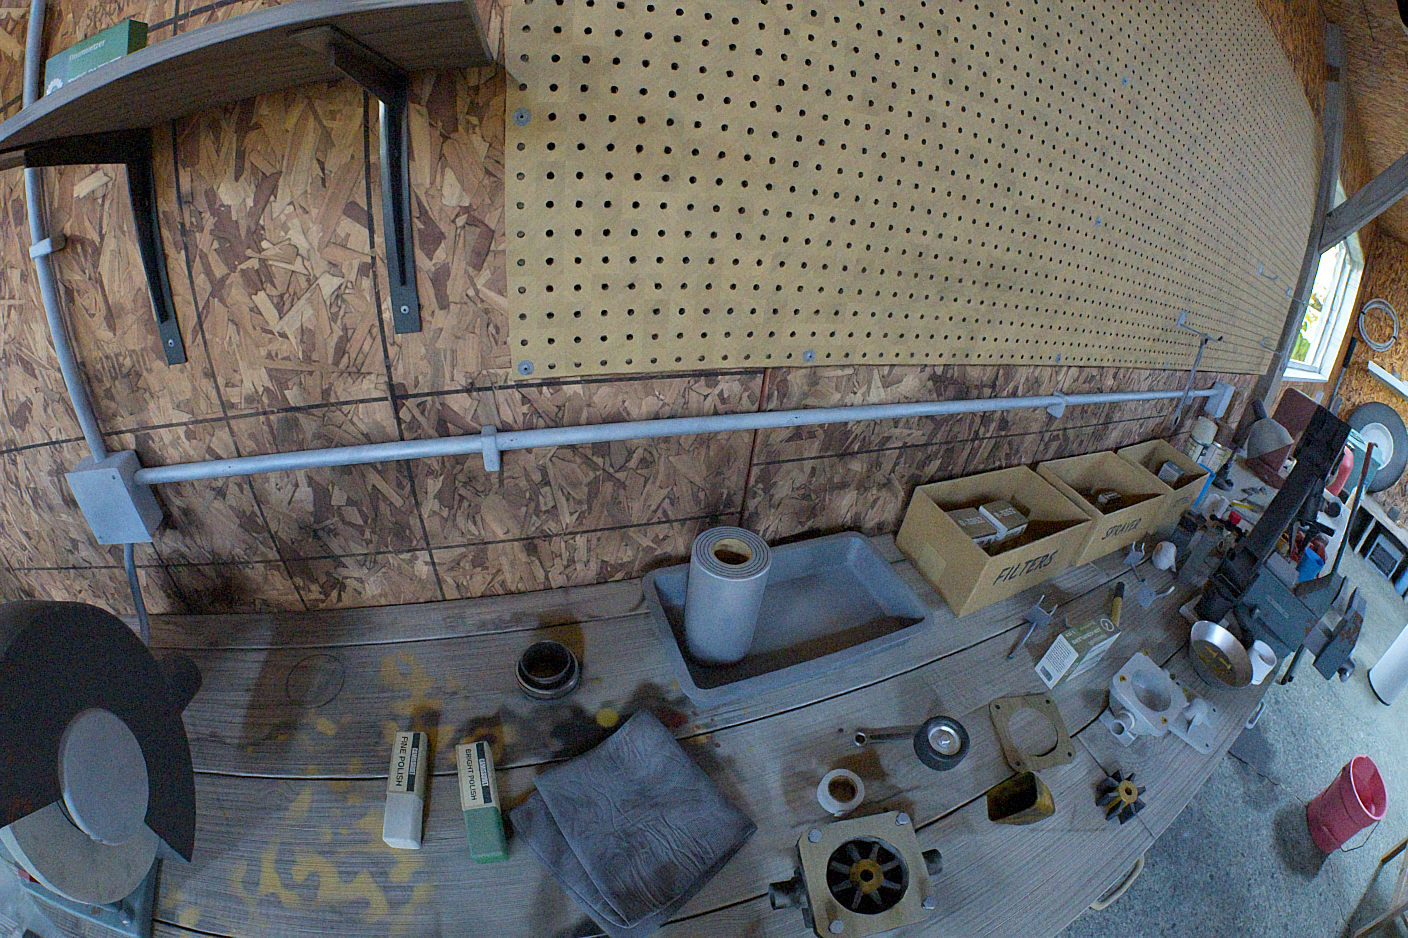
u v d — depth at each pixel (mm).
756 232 485
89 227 260
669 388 577
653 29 357
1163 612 676
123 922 146
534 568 650
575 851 380
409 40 231
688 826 403
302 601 562
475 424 526
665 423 570
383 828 349
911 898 311
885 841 361
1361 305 2034
